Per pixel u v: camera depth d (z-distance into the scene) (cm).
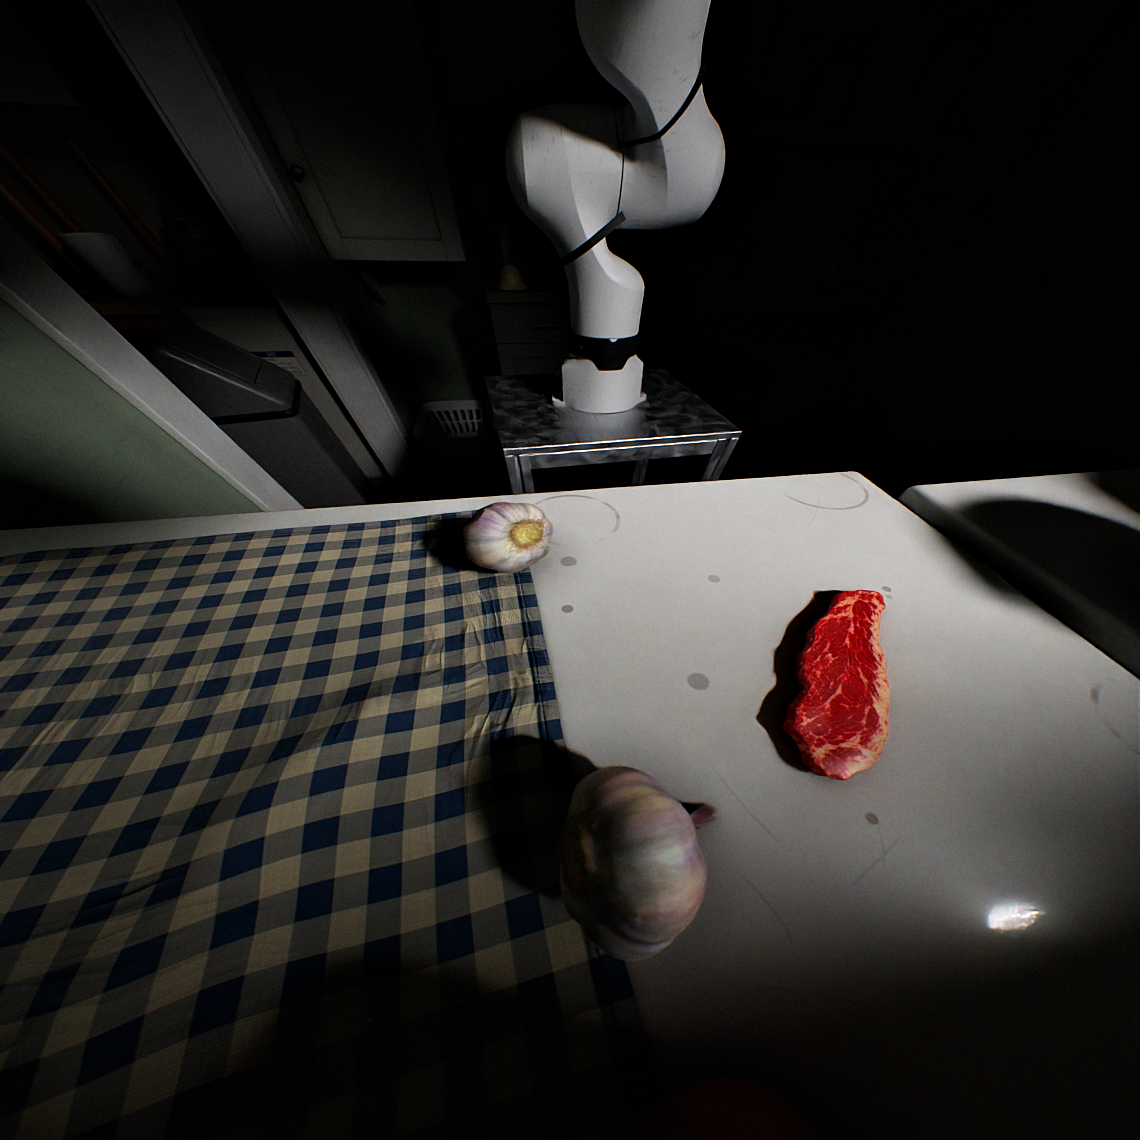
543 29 90.7
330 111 93.4
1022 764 16.3
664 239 151.7
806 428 191.0
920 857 13.9
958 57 110.5
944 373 142.8
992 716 17.8
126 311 110.1
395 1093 9.9
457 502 28.7
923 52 111.3
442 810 14.4
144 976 10.9
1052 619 22.1
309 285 106.5
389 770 15.3
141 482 48.0
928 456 153.6
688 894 9.6
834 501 30.1
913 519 28.7
